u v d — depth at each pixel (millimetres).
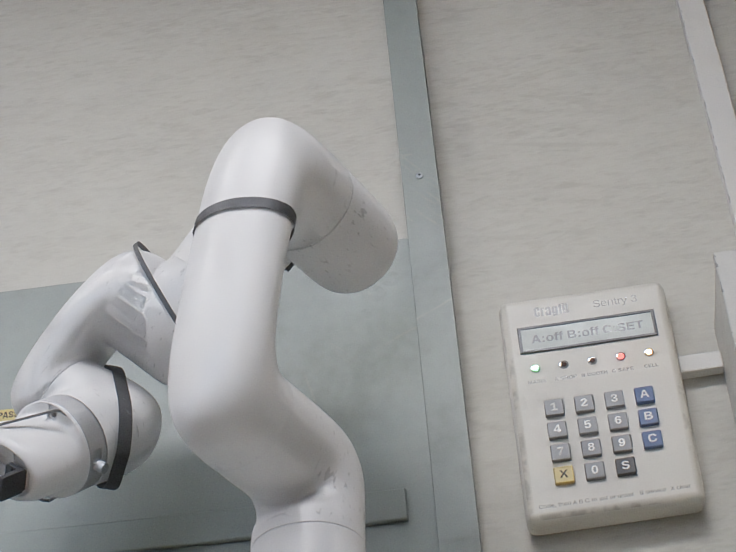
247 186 1326
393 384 1572
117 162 1822
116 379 1467
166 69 1899
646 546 1447
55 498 1420
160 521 1507
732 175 1667
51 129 1867
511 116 1781
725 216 1658
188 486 1534
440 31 1874
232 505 1515
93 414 1418
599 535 1461
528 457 1489
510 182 1726
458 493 1481
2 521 1537
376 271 1427
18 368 1645
